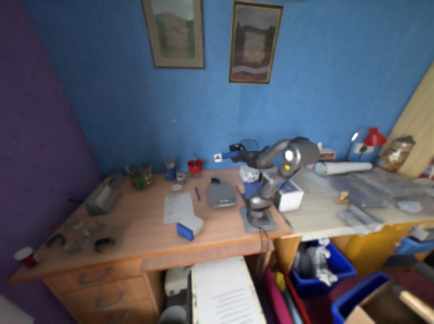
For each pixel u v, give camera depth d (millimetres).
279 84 1016
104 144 998
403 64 1102
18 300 610
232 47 862
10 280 543
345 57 1014
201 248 644
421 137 1171
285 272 866
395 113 1268
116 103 909
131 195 913
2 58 610
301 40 928
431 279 1231
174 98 948
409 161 1235
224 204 818
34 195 666
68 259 592
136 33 792
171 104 960
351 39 975
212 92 969
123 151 1037
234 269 681
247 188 878
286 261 931
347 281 1211
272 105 1070
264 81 977
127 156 1057
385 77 1121
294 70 994
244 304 578
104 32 774
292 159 416
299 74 1010
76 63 807
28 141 659
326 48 971
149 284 771
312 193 981
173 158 1035
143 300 819
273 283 765
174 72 889
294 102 1087
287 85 1027
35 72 716
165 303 1046
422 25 1015
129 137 1004
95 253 608
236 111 1047
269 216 765
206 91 961
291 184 851
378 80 1122
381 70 1094
